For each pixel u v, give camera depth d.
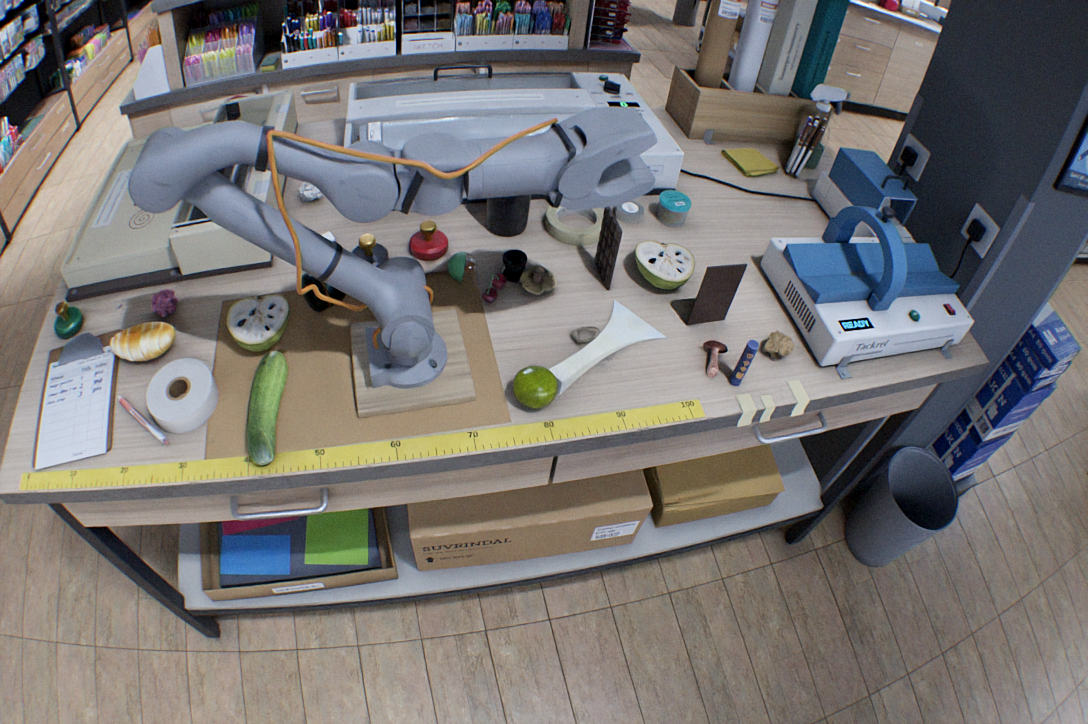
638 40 4.129
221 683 1.248
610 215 0.914
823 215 1.216
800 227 1.170
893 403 1.059
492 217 1.015
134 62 3.639
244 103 1.138
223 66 2.114
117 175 1.019
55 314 0.828
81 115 2.924
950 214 1.095
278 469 0.717
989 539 1.719
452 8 2.271
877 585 1.607
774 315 0.988
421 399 0.793
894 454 1.665
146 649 1.252
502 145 0.603
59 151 2.686
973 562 1.659
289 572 1.234
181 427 0.718
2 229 2.110
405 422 0.785
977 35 0.870
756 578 1.615
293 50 2.139
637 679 1.409
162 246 0.869
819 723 1.326
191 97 2.115
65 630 1.205
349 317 0.890
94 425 0.705
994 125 0.906
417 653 1.401
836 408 0.997
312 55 2.178
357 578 1.228
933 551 1.688
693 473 1.433
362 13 2.173
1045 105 0.755
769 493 1.417
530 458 0.806
